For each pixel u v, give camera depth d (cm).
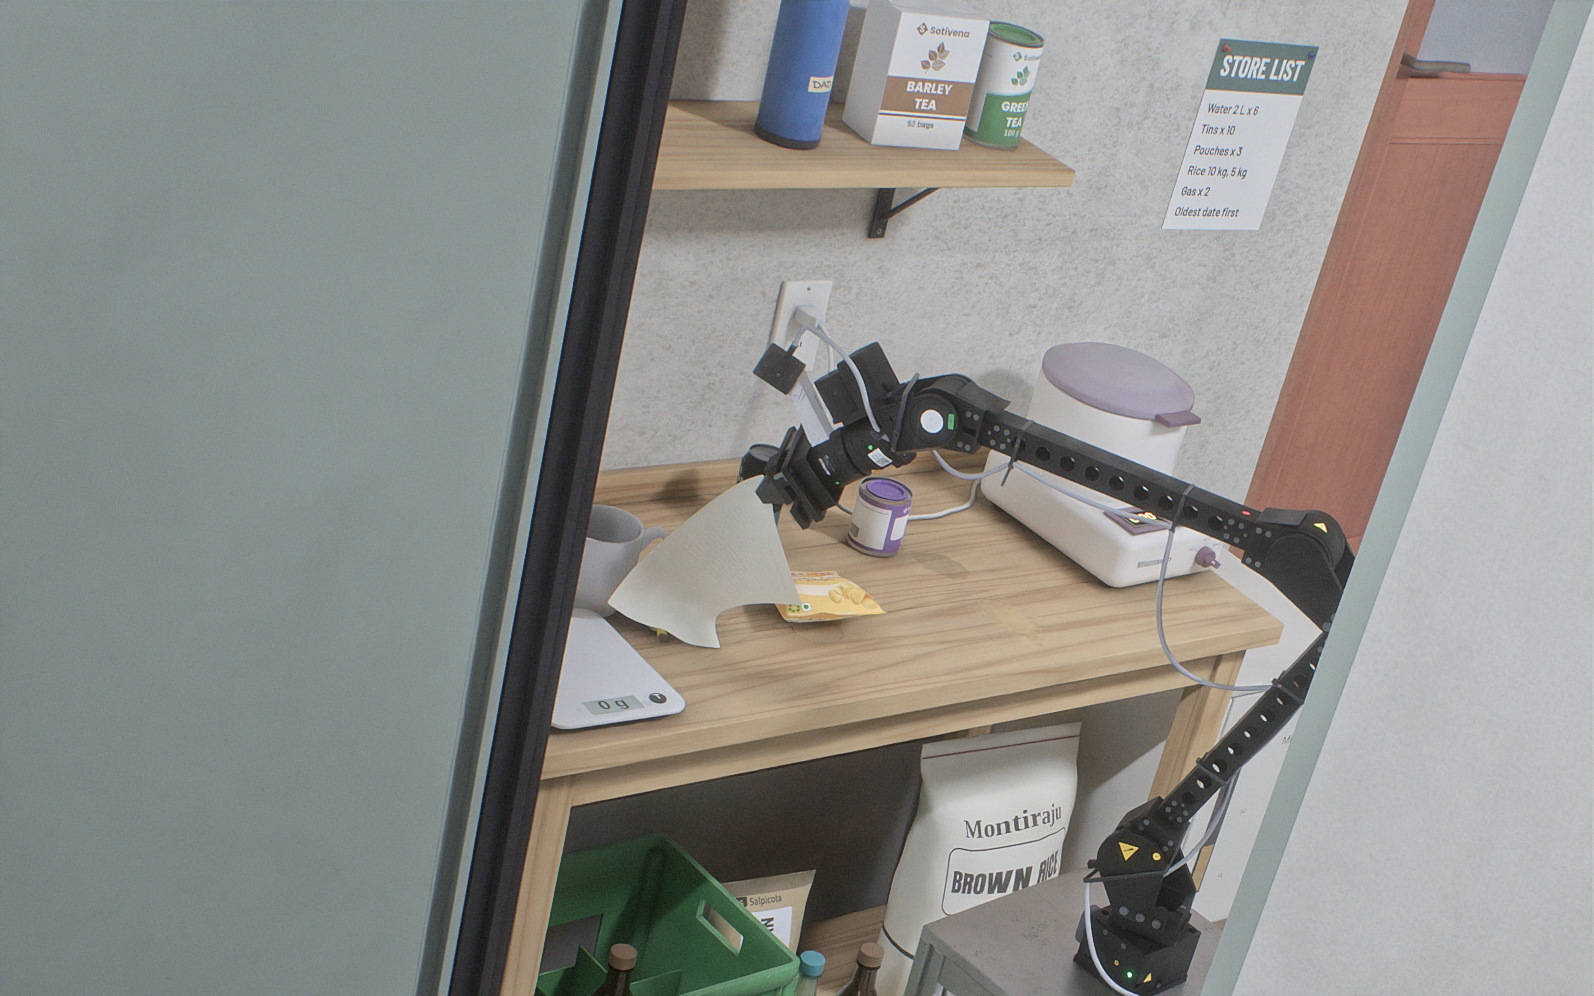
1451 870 148.3
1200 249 348.0
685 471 305.8
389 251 198.2
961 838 331.6
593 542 270.7
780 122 272.2
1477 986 148.4
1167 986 281.5
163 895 218.7
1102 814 358.7
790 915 336.2
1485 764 145.2
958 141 288.5
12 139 175.3
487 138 198.2
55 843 208.9
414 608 218.6
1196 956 289.1
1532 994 145.5
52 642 198.6
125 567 199.0
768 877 333.1
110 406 190.7
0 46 171.4
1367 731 151.3
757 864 356.9
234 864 221.6
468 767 237.8
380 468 208.7
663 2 205.1
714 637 280.6
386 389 204.9
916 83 281.2
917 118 283.9
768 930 310.6
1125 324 346.3
